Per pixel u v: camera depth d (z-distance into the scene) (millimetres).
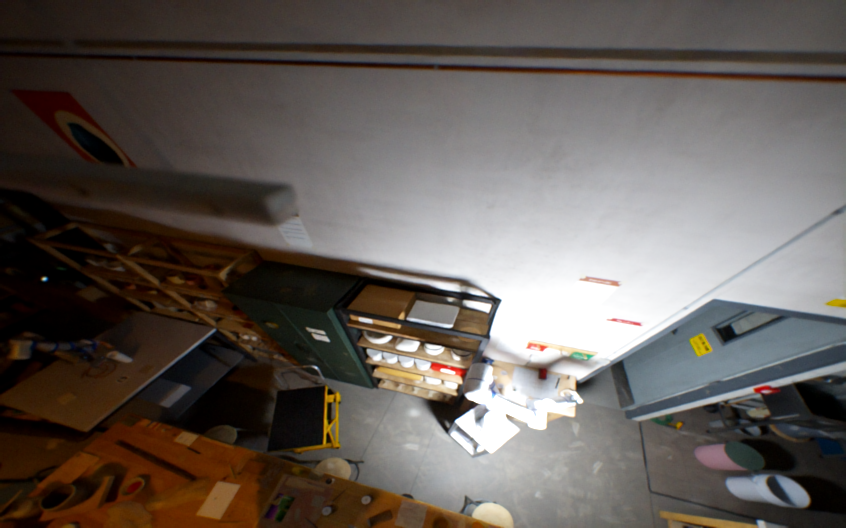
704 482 2530
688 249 1131
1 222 3469
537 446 2742
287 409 2361
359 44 829
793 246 1019
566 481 2527
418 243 1484
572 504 2403
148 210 1843
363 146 1098
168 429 2079
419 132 1001
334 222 1505
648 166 915
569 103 826
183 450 1975
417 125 982
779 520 2334
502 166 1031
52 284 3089
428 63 827
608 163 936
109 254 1896
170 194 476
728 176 884
